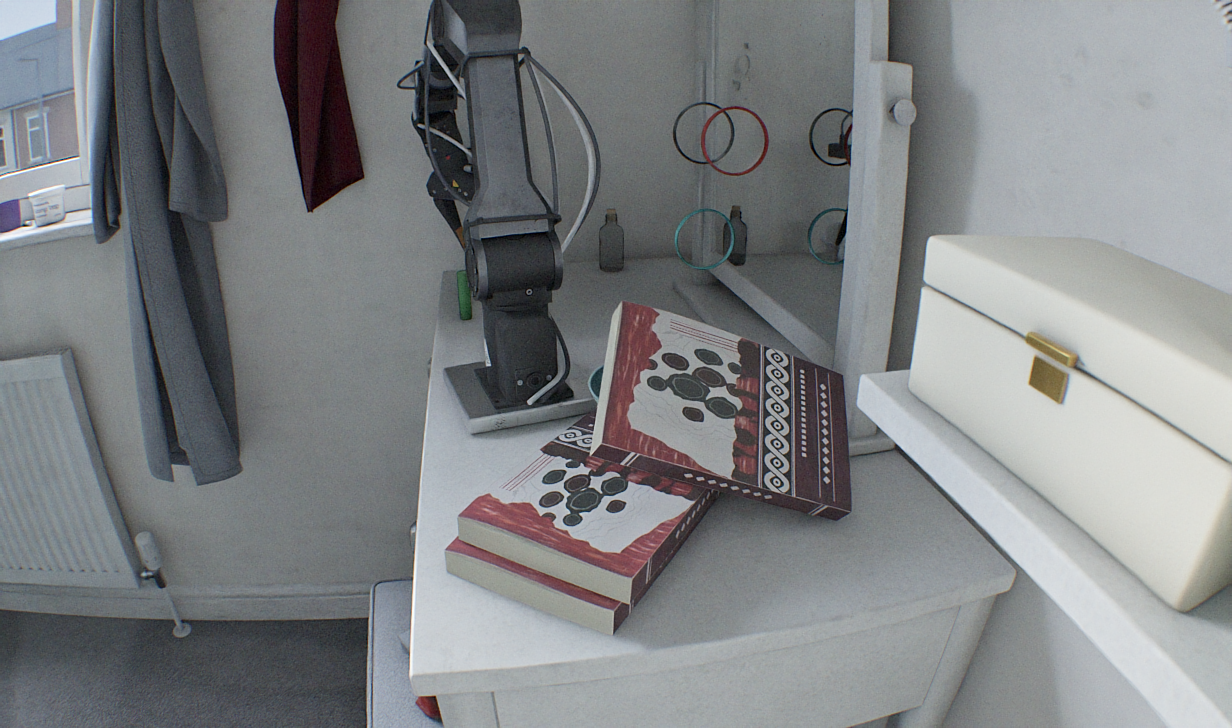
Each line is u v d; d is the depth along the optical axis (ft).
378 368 4.185
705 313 3.087
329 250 3.861
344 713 3.949
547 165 3.917
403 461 4.447
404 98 3.623
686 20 3.724
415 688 1.281
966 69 1.608
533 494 1.609
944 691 1.674
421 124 3.160
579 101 3.808
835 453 1.778
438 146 3.235
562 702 1.395
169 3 2.798
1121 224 1.181
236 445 4.112
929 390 0.990
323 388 4.164
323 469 4.366
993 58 1.491
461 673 1.286
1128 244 1.169
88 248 3.516
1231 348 0.556
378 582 3.076
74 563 4.010
